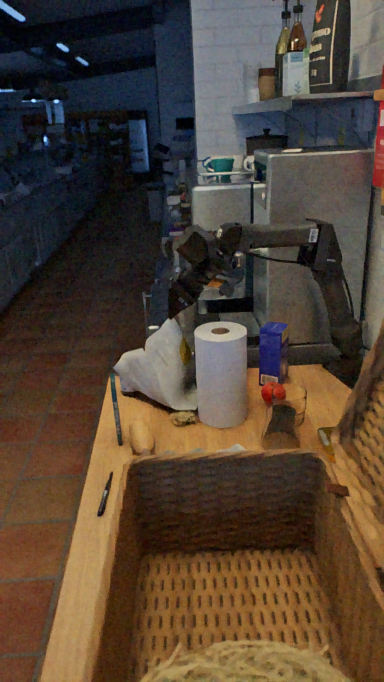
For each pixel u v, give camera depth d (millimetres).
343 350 1398
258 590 816
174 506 854
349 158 1386
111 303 4873
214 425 1264
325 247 1250
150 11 7356
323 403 1347
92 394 3247
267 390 1324
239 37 2482
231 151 2685
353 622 664
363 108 1420
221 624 765
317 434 1218
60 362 3708
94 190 10202
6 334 4267
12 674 1606
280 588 818
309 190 1414
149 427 1213
